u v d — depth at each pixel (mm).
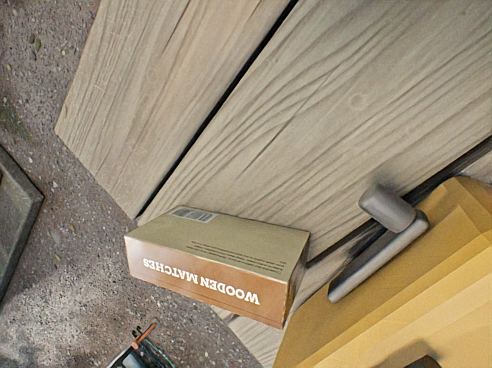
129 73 238
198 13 198
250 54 192
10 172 1745
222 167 224
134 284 1634
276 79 187
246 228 210
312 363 138
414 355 107
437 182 166
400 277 122
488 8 135
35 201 1737
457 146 155
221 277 169
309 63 176
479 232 99
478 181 141
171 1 204
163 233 201
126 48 232
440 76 150
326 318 158
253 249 182
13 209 1819
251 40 187
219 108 225
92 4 1221
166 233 201
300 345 163
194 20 201
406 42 152
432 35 147
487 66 141
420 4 146
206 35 200
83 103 271
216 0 190
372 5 154
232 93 204
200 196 241
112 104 256
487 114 146
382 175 176
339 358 126
